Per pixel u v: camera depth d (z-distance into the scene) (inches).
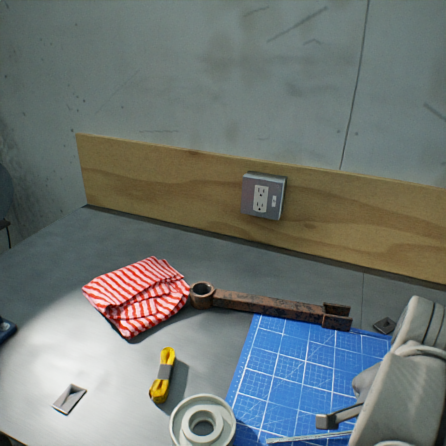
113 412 19.94
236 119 32.81
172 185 38.46
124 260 33.81
